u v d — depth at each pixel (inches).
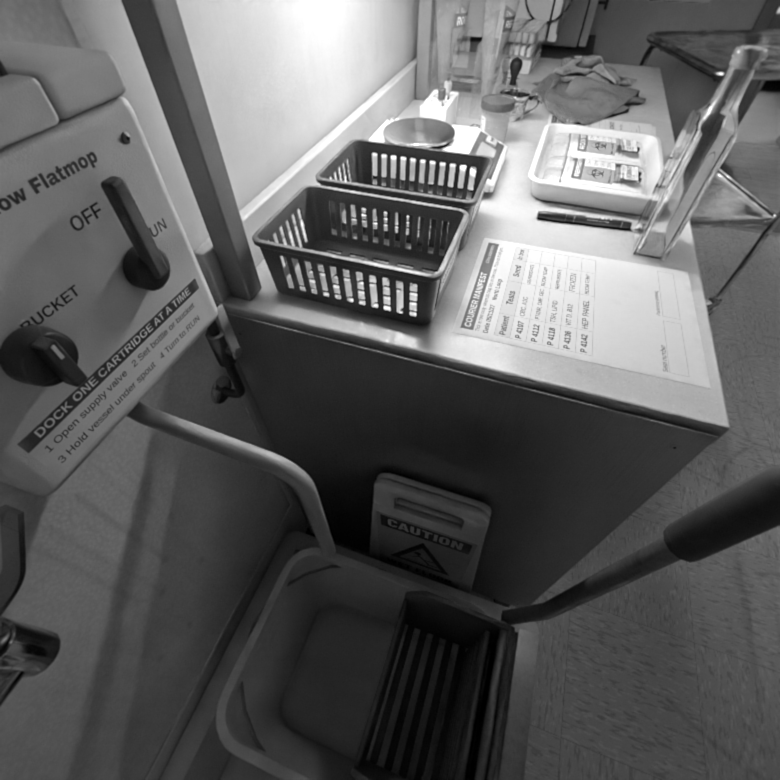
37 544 15.57
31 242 8.81
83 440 11.19
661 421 16.88
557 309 20.44
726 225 58.93
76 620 18.25
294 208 21.41
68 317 9.97
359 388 21.89
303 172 24.76
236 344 20.14
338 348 20.00
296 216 21.72
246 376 24.91
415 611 28.50
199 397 22.29
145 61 13.65
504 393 18.43
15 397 9.30
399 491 26.62
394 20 33.38
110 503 18.37
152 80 14.05
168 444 20.94
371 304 19.61
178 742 29.81
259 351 22.47
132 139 10.34
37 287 9.14
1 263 8.39
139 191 10.89
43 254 9.09
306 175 25.16
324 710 35.34
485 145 29.07
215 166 16.34
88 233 9.90
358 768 21.75
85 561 17.89
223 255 19.13
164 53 13.25
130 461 18.85
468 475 24.75
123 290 11.19
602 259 23.09
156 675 25.14
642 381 17.51
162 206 11.68
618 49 73.57
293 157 24.96
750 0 64.56
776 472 9.52
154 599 23.07
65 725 19.21
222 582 30.04
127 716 23.47
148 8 12.43
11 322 8.84
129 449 18.61
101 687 20.85
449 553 31.81
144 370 12.55
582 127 31.77
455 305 20.68
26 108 8.13
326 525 17.42
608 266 22.67
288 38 21.78
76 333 10.26
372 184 27.55
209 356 22.21
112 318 11.09
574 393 17.34
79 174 9.37
